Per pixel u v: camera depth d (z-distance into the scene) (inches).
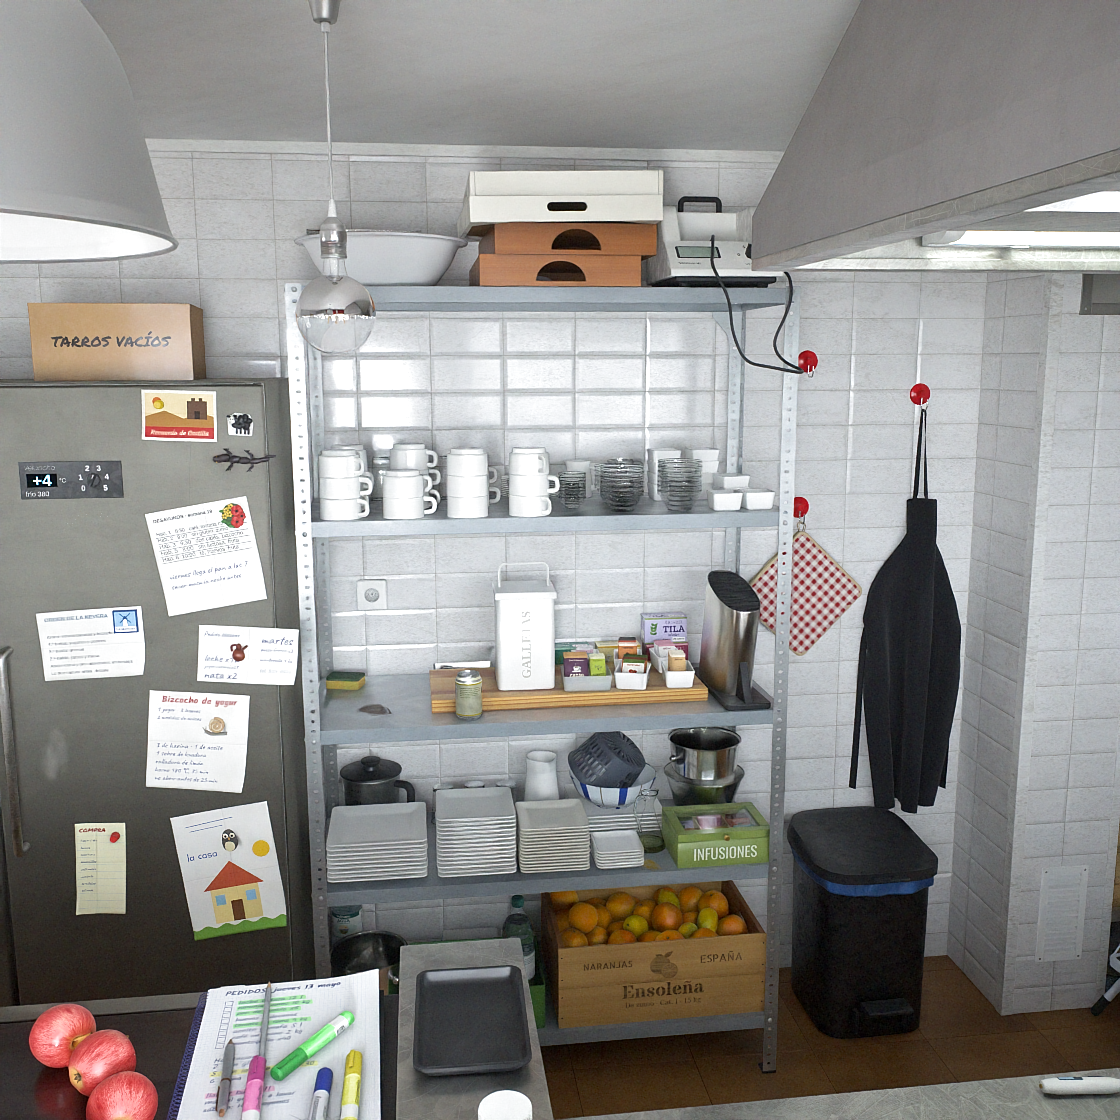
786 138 113.35
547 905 122.02
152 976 98.23
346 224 116.34
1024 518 119.96
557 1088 115.08
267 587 93.81
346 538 121.88
